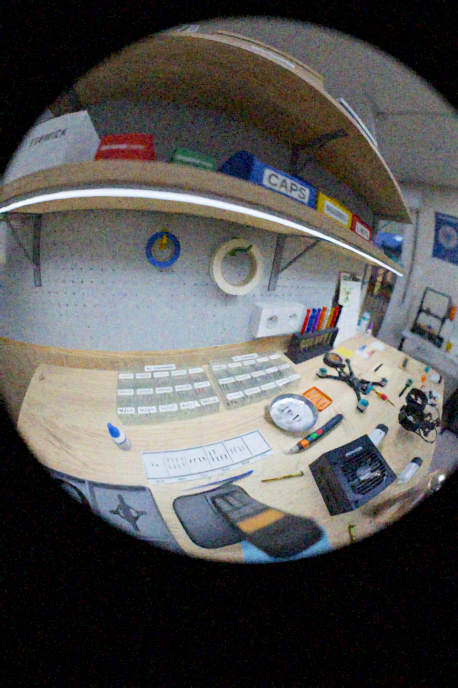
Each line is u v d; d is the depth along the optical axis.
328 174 0.442
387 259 0.384
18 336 0.113
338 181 0.472
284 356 0.527
